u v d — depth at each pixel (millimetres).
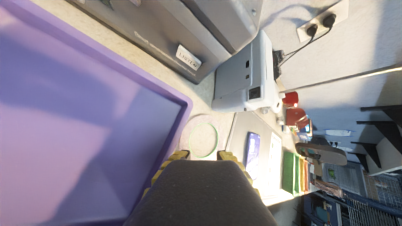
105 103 107
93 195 95
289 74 509
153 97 138
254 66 129
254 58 132
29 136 77
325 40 333
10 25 75
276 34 368
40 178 78
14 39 76
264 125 351
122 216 106
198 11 71
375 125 593
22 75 77
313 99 613
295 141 631
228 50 94
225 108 170
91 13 100
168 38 102
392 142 525
